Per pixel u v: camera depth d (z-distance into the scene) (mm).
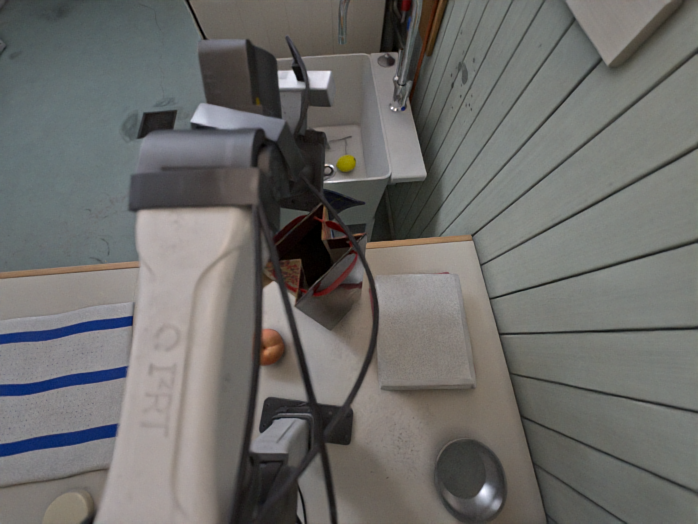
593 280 346
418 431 507
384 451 496
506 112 490
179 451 104
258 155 147
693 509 252
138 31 2367
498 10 484
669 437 271
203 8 824
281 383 538
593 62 320
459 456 489
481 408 520
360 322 580
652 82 262
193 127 177
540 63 401
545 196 415
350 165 1053
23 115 2019
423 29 810
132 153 1873
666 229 262
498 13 485
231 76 168
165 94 2076
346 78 995
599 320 342
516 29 444
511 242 508
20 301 600
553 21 370
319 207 276
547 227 418
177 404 107
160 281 119
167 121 1982
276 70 199
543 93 401
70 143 1912
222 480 113
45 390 532
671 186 254
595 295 345
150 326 115
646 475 295
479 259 631
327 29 915
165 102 2045
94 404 522
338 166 1072
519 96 455
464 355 487
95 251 1610
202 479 104
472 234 656
